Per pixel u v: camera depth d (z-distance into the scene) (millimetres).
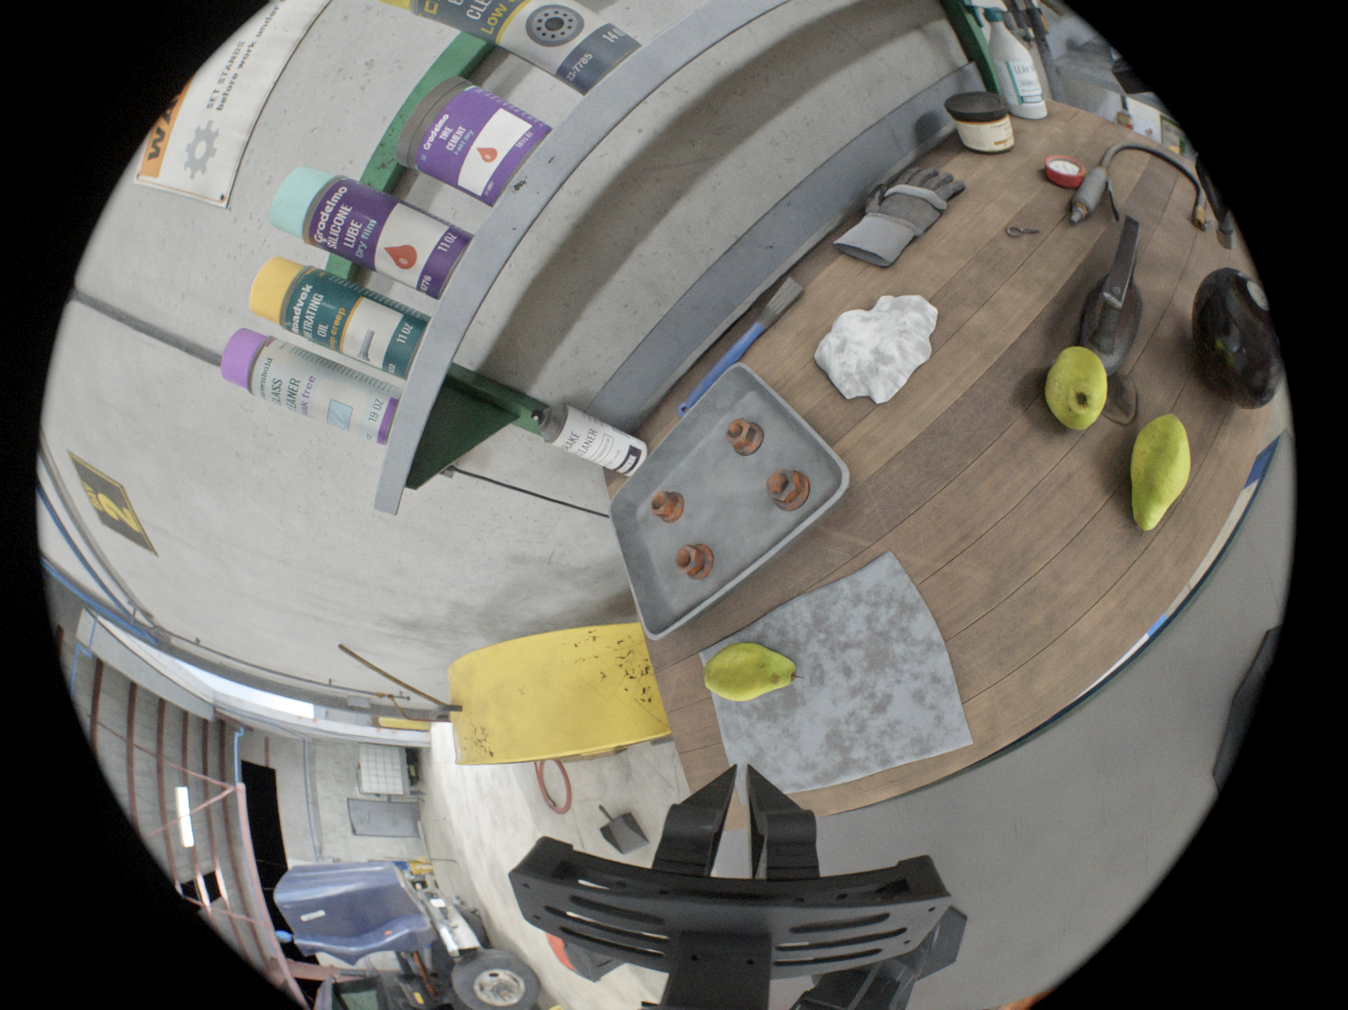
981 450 242
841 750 251
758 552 392
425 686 1746
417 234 177
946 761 180
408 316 234
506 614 1198
